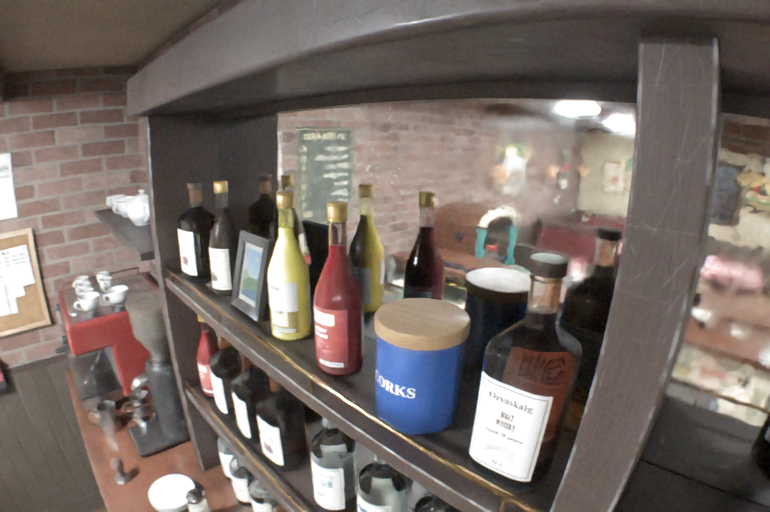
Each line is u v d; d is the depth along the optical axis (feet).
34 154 4.593
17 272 4.658
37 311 4.991
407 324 1.552
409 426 1.589
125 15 2.995
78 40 3.429
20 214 4.618
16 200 4.537
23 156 4.477
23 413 4.983
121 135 5.493
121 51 4.284
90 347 4.310
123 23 3.212
